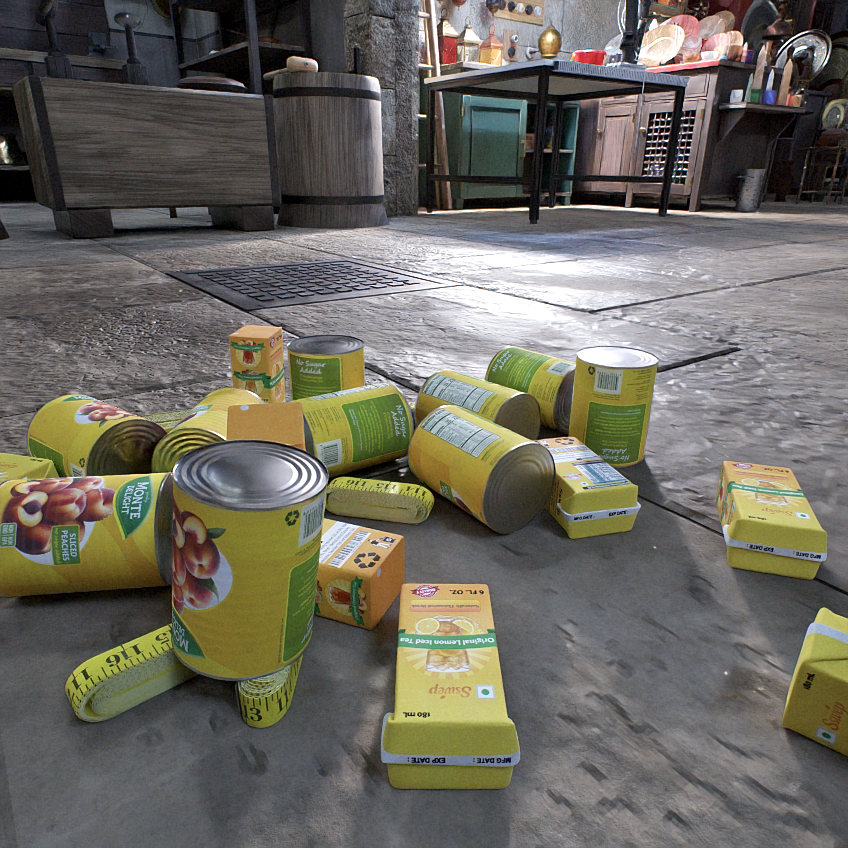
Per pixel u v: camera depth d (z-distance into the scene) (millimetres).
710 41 4202
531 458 494
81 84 2239
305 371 617
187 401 782
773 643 395
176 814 288
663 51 4217
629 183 4543
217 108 2513
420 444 538
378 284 1580
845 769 314
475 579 451
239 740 324
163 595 432
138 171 2421
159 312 1242
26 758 314
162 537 412
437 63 3909
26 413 739
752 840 280
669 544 496
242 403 576
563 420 681
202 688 356
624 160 4536
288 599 325
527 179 3201
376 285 1549
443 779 296
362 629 402
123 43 4649
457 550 485
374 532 430
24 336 1060
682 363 965
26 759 314
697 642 395
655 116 4289
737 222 3436
